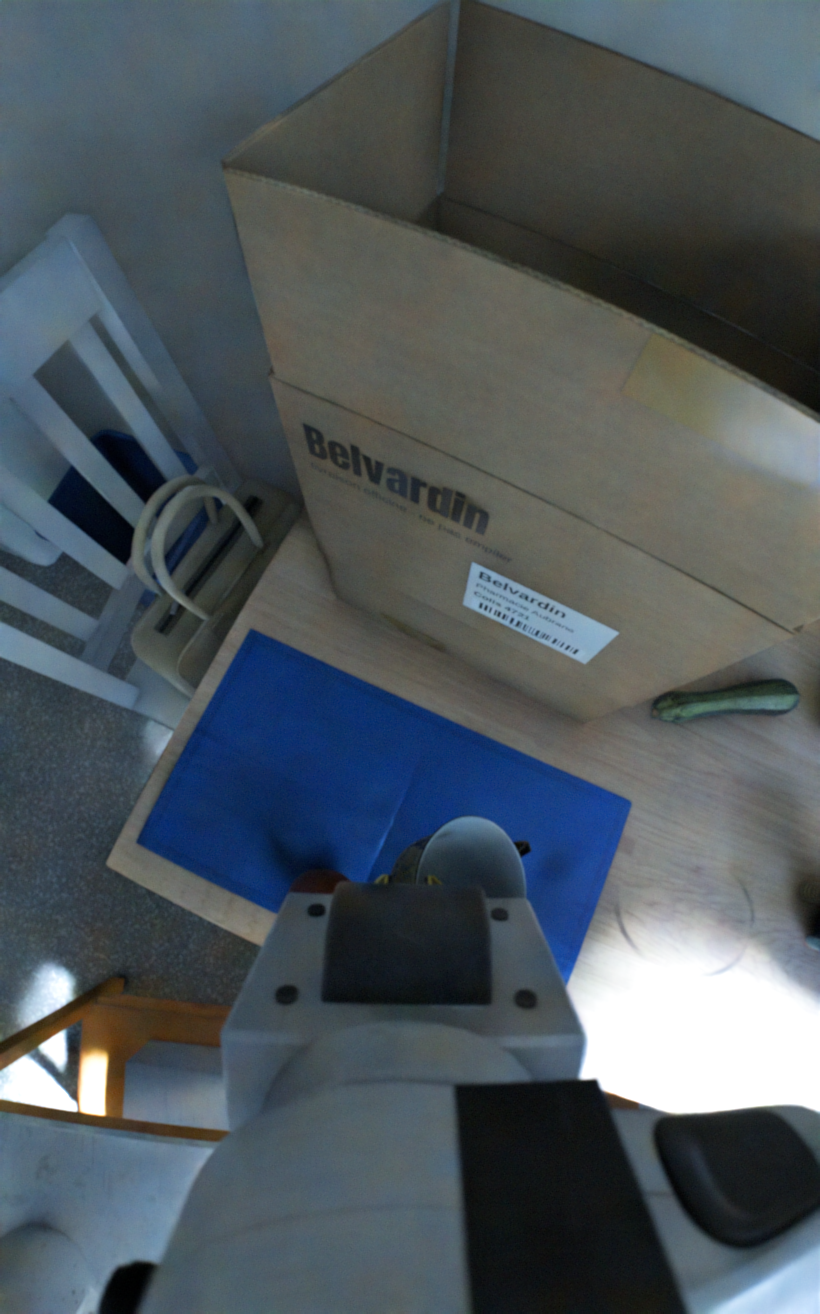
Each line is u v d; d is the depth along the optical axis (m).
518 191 0.254
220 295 0.552
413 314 0.165
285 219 0.148
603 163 0.223
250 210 0.149
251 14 0.281
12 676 1.170
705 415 0.148
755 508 0.170
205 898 0.422
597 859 0.456
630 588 0.253
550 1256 0.052
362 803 0.451
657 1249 0.052
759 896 0.460
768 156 0.188
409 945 0.124
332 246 0.151
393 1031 0.102
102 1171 0.497
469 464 0.227
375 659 0.485
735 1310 0.053
